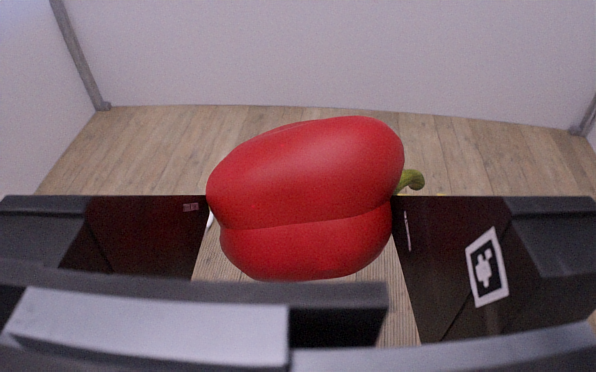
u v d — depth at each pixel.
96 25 0.609
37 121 0.579
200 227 0.142
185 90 0.716
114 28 0.613
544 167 0.566
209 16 0.584
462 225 0.081
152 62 0.669
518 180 0.547
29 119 0.558
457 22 0.528
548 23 0.488
